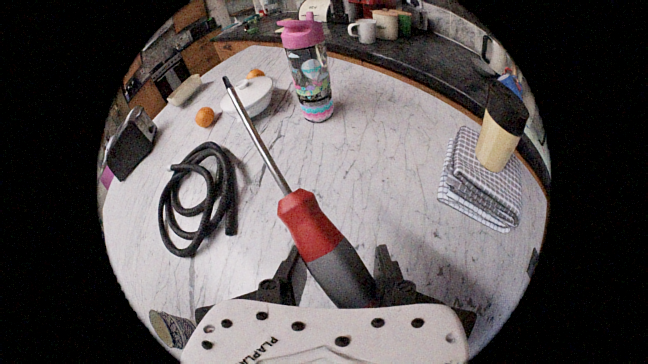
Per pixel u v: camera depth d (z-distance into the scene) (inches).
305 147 15.10
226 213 12.42
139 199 15.52
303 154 14.78
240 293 10.26
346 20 27.87
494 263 8.63
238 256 11.49
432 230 10.76
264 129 16.84
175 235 12.71
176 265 11.40
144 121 17.65
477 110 15.52
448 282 8.99
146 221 13.83
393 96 17.13
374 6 23.30
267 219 12.56
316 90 13.17
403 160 13.45
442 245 10.18
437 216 11.12
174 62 74.43
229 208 12.59
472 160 10.11
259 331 1.98
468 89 15.85
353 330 2.02
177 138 19.16
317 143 15.14
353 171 13.51
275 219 12.49
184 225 13.08
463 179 9.19
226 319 2.06
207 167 15.68
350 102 17.20
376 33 23.09
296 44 9.89
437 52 20.88
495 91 6.00
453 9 16.88
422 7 22.98
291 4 44.62
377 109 16.36
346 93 17.99
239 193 13.84
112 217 15.33
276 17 44.54
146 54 56.36
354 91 18.04
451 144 12.57
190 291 10.34
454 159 10.27
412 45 22.02
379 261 4.43
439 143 13.82
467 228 10.33
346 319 2.23
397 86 17.95
